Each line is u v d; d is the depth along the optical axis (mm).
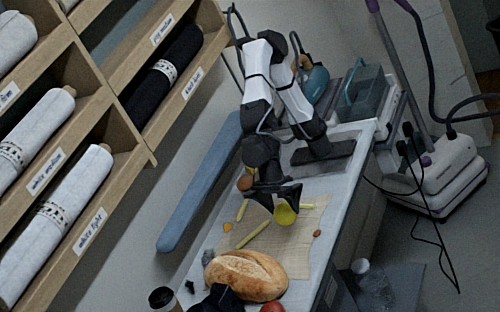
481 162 3166
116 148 1874
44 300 1514
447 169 3066
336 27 3268
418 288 2485
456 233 3079
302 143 2327
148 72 2007
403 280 2544
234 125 2309
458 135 3149
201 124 2308
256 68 1904
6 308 1486
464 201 3212
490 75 3894
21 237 1551
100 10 1780
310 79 2518
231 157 2282
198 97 2315
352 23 3277
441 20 3130
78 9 1718
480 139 3436
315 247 1916
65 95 1698
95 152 1751
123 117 1799
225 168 2246
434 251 3051
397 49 3284
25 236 1553
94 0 1768
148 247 2018
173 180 2151
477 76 3939
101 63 1941
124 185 1764
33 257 1540
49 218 1598
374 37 3284
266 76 1918
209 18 2250
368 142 2206
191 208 2046
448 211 3113
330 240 1916
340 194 2049
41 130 1617
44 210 1608
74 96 1744
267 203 1938
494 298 2729
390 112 2425
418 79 3345
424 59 3272
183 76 2100
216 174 2162
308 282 1821
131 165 1795
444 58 3237
